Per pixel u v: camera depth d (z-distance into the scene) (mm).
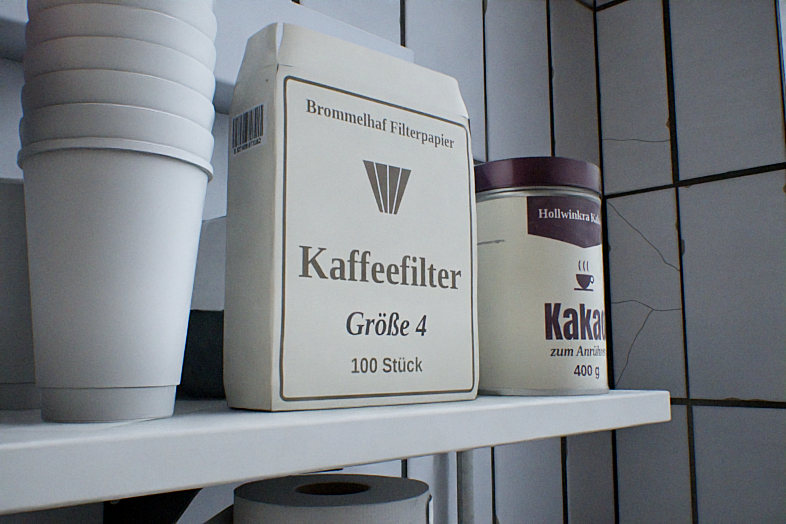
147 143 268
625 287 905
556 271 435
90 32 268
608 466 886
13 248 324
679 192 866
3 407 323
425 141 379
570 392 427
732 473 798
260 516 377
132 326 266
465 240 391
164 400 279
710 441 817
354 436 286
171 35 279
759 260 797
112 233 264
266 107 326
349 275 338
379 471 628
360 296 341
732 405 806
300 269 321
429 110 383
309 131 332
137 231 268
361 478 453
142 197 269
